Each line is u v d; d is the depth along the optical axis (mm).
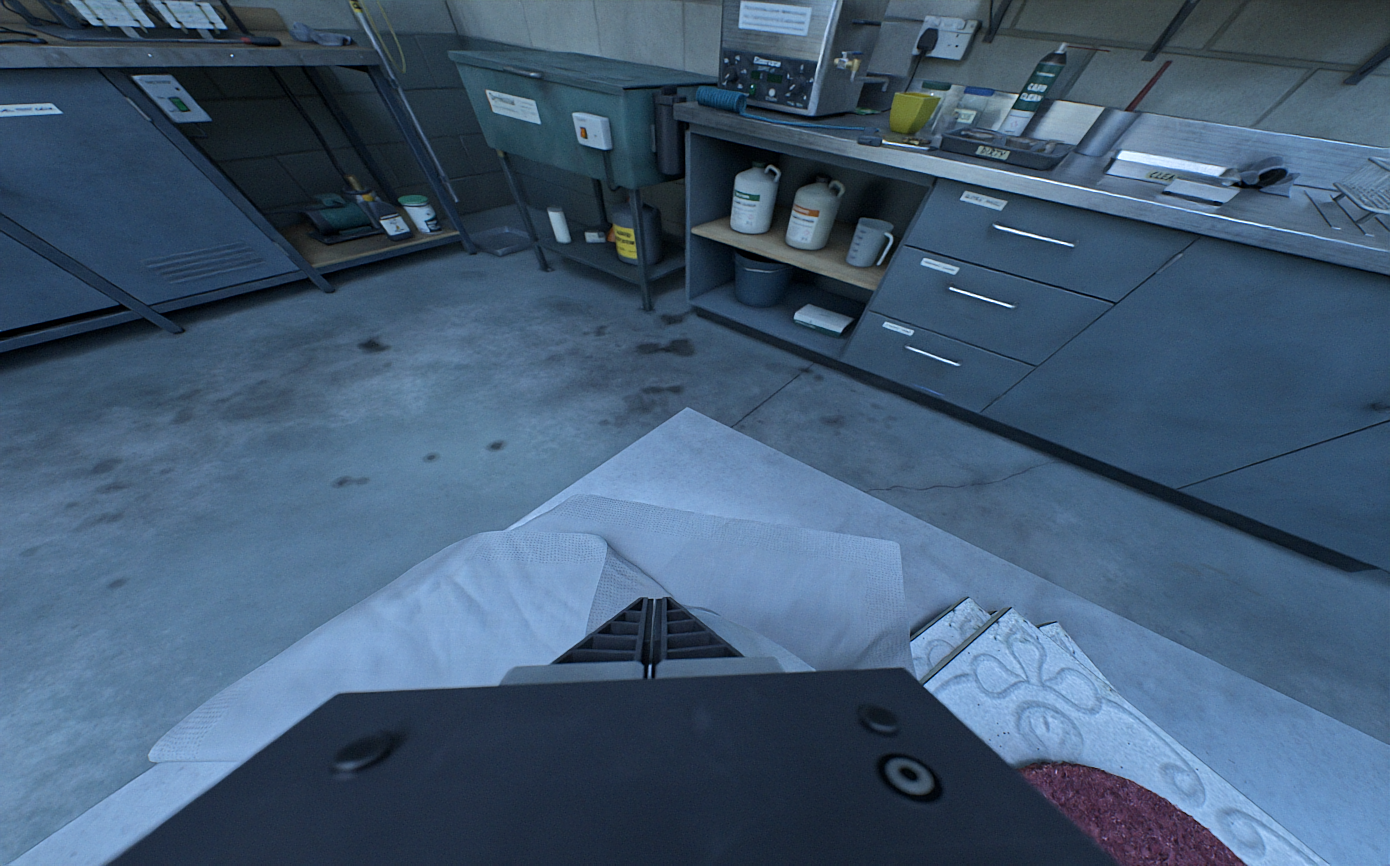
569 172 2269
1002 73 1119
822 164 1526
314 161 1892
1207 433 1052
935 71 1187
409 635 201
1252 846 149
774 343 1759
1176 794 157
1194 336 914
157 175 1270
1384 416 846
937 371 1351
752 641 155
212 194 1375
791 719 64
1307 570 1184
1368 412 855
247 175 1772
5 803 679
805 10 920
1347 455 930
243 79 1605
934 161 906
